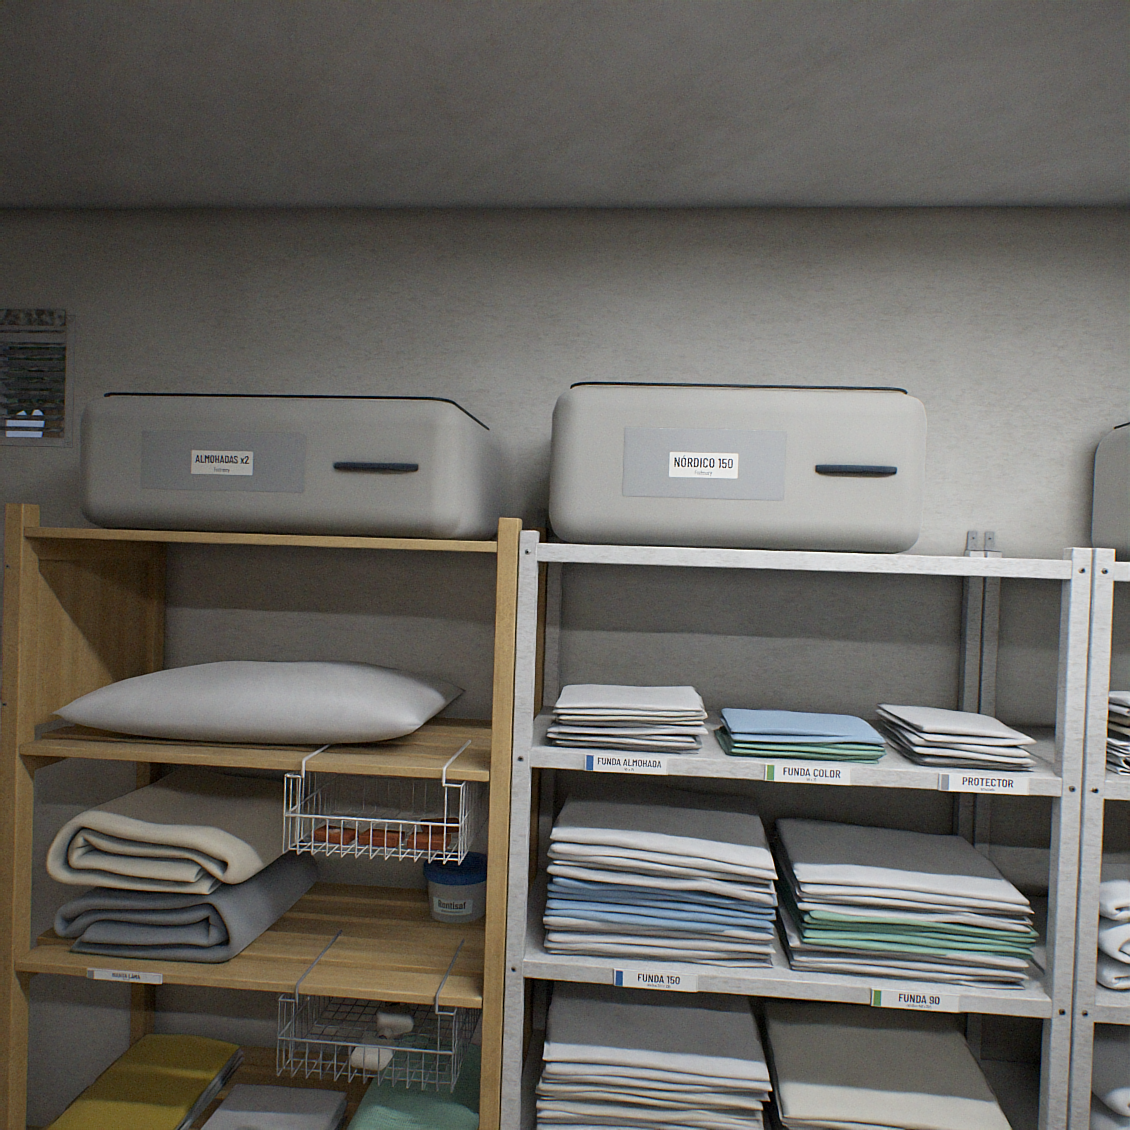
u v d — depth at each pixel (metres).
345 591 1.887
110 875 1.512
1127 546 1.573
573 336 1.834
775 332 1.796
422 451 1.417
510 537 1.396
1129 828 1.747
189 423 1.460
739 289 1.801
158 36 1.261
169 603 1.924
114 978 1.466
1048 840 1.762
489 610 1.859
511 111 1.441
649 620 1.828
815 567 1.355
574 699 1.451
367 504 1.429
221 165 1.683
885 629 1.785
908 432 1.358
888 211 1.771
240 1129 1.544
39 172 1.743
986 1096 1.448
